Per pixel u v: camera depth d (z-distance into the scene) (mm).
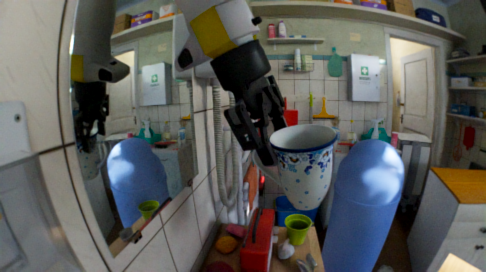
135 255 236
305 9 1541
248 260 428
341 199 987
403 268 930
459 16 1062
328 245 1095
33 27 86
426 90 1800
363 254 883
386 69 1637
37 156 109
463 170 854
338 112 1820
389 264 1032
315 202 265
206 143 596
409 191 1563
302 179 246
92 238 165
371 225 847
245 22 204
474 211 486
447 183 771
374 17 1446
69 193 145
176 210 394
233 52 214
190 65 250
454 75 1419
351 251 919
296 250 546
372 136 1610
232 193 690
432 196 942
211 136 644
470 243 471
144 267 251
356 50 1668
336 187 1077
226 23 196
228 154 872
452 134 1553
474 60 960
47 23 102
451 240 571
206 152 595
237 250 564
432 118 1707
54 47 119
